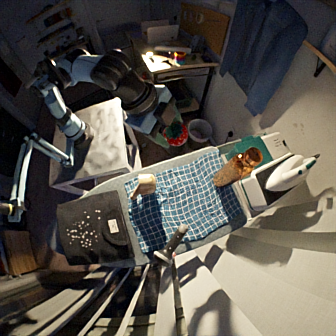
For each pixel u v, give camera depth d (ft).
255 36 1.333
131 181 1.832
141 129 0.772
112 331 0.881
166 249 1.341
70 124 1.746
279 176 1.307
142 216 1.683
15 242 2.885
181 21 3.105
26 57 3.739
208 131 4.572
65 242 1.389
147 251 1.519
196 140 4.323
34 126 5.707
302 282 0.457
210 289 0.956
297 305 0.273
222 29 2.005
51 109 1.260
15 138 4.274
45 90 0.884
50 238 1.531
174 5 2.846
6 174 4.132
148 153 5.126
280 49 1.099
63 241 1.390
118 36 4.282
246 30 1.427
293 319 0.220
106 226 1.477
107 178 3.730
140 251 1.540
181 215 1.688
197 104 4.849
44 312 0.532
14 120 4.195
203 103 4.425
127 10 4.232
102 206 1.563
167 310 0.772
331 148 1.085
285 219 1.512
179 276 1.577
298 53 0.974
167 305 0.848
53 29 3.363
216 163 1.902
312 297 0.229
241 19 1.295
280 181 1.271
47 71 0.410
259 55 1.542
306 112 1.360
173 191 1.787
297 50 0.891
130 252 1.400
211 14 1.924
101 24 4.535
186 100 4.414
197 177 1.841
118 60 0.460
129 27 5.348
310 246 0.712
